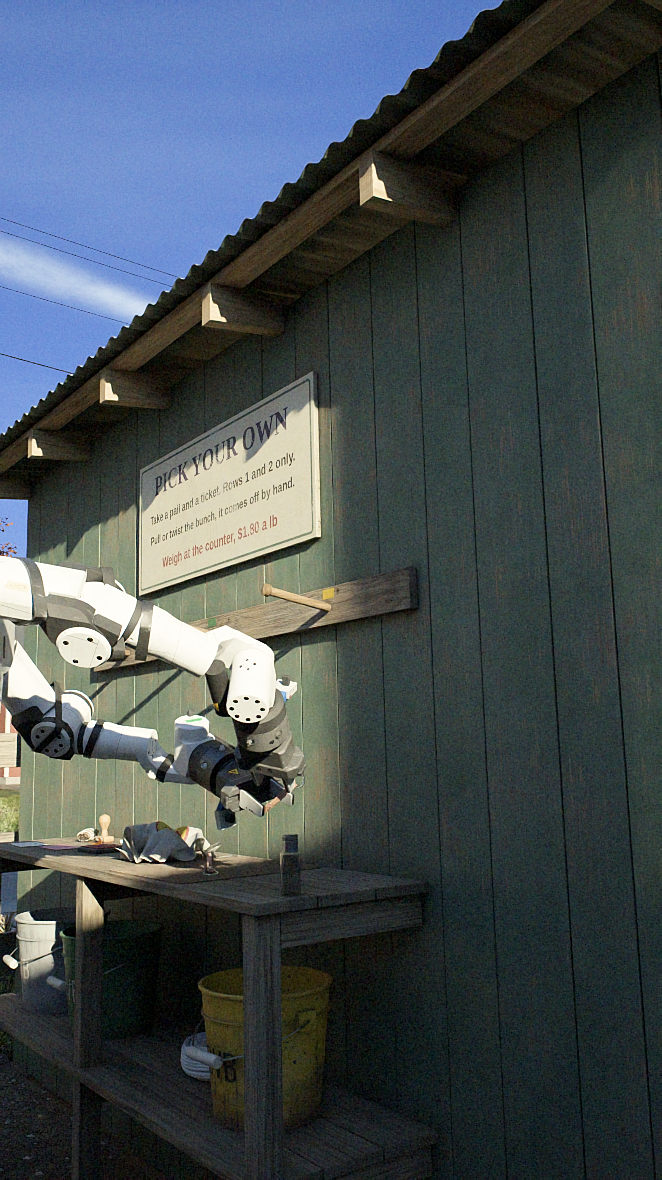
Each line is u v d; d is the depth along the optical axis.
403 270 1.947
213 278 2.215
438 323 1.847
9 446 3.373
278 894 1.629
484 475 1.713
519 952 1.565
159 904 2.599
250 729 1.509
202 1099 1.861
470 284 1.781
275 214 1.978
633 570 1.443
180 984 2.473
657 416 1.429
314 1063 1.736
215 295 2.197
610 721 1.456
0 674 1.616
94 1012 2.096
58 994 2.514
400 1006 1.788
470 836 1.675
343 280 2.117
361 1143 1.631
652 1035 1.358
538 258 1.648
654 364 1.440
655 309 1.446
